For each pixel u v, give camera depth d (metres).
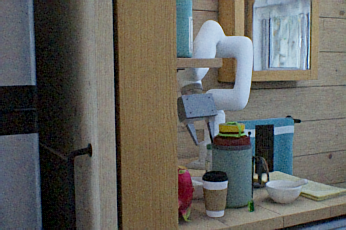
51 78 1.216
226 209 1.252
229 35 1.934
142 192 0.956
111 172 0.904
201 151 1.783
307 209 1.244
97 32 0.868
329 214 1.273
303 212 1.227
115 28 0.913
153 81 0.947
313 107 2.305
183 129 1.967
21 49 0.858
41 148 1.316
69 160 0.906
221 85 2.039
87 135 0.939
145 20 0.929
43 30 1.263
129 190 0.942
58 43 1.136
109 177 0.903
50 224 1.318
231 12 1.912
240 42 1.719
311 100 2.296
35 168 0.888
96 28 0.867
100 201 0.898
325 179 2.384
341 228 1.334
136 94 0.932
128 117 0.928
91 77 0.898
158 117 0.959
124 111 0.923
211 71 2.009
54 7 1.150
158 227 0.980
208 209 1.185
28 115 0.873
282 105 2.211
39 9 1.290
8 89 0.851
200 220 1.164
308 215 1.237
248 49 1.716
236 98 1.700
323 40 2.302
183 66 1.069
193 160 1.923
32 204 0.890
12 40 0.849
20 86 0.862
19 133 0.868
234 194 1.252
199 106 1.588
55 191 1.201
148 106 0.947
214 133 1.605
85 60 0.924
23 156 0.875
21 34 0.856
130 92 0.926
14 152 0.866
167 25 0.952
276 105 2.194
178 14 1.092
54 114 1.209
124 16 0.907
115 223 0.916
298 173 2.294
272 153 1.681
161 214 0.981
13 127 0.861
